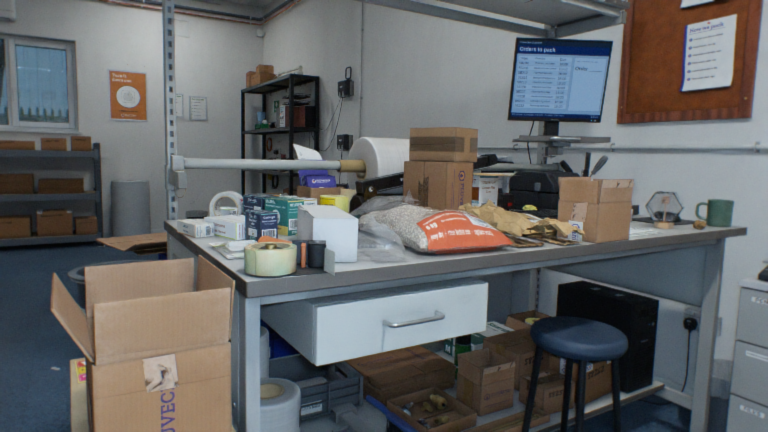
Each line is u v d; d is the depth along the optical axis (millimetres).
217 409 879
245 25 7067
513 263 1263
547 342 1482
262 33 7109
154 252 2005
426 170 1680
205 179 7004
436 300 1169
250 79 6776
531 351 2033
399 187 1857
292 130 5526
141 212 6203
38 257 5278
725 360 2168
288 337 1153
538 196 2193
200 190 6985
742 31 2120
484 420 1782
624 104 2570
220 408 881
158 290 1050
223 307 854
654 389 2072
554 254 1338
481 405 1803
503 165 2338
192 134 6856
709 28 2226
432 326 1171
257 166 1746
